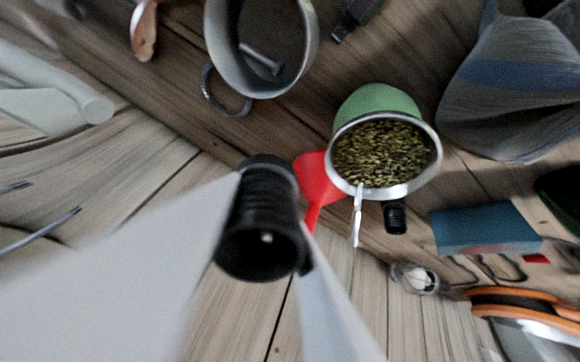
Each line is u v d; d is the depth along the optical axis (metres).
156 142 0.303
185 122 0.300
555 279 0.302
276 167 0.085
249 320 0.244
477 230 0.207
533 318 0.326
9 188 0.149
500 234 0.186
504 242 0.179
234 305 0.245
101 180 0.222
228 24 0.145
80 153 0.220
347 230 0.406
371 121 0.101
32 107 0.157
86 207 0.197
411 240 0.356
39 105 0.160
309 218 0.221
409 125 0.093
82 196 0.200
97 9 0.183
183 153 0.324
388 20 0.125
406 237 0.354
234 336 0.222
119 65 0.241
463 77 0.115
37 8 0.211
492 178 0.193
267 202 0.057
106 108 0.218
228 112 0.247
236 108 0.244
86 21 0.199
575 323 0.326
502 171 0.182
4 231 0.148
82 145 0.226
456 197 0.235
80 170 0.211
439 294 0.566
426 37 0.125
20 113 0.151
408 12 0.117
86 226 0.189
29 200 0.171
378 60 0.150
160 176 0.279
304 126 0.233
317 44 0.148
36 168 0.186
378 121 0.099
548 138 0.138
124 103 0.297
